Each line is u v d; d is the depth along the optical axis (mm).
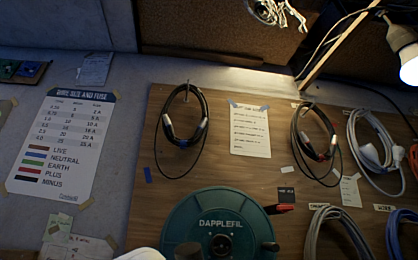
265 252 413
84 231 529
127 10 667
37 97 715
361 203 614
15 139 630
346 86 898
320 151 696
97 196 578
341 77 924
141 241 519
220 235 416
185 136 677
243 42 786
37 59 802
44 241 502
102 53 843
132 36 773
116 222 550
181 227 427
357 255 540
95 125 683
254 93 812
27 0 631
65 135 655
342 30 678
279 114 754
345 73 874
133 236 523
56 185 576
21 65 762
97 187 590
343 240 557
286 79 869
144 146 648
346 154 700
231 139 684
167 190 591
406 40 405
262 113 746
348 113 795
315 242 497
